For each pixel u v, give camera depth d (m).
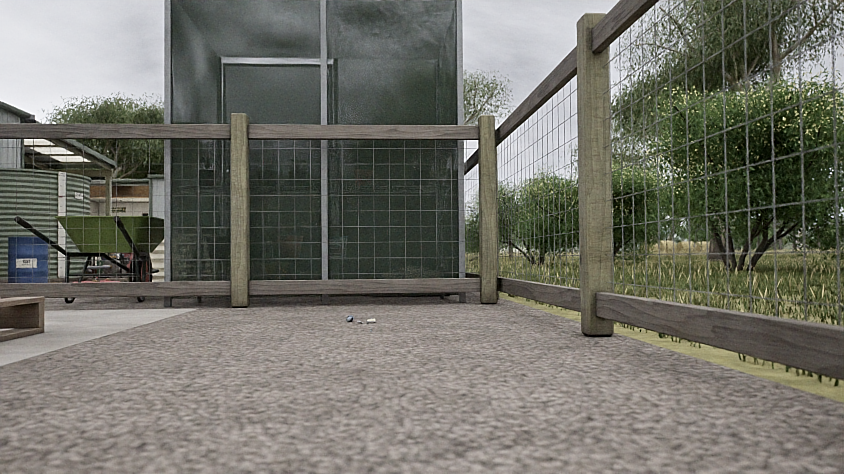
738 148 11.313
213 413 1.335
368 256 4.502
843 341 1.201
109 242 4.918
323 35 4.504
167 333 2.803
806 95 10.600
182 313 3.852
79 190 10.063
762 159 11.194
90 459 1.033
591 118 2.551
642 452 1.042
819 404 1.364
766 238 11.981
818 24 26.147
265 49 4.491
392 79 4.545
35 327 2.841
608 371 1.778
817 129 10.606
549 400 1.426
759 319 1.462
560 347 2.257
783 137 11.311
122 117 35.856
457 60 4.563
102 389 1.595
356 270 4.494
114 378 1.742
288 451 1.066
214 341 2.513
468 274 5.895
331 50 4.521
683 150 12.697
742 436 1.129
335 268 4.485
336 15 4.530
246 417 1.298
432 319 3.327
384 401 1.431
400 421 1.255
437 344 2.365
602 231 2.543
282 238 4.466
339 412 1.333
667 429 1.179
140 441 1.133
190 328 2.999
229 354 2.164
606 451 1.049
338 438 1.140
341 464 0.996
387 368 1.860
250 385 1.628
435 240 4.536
